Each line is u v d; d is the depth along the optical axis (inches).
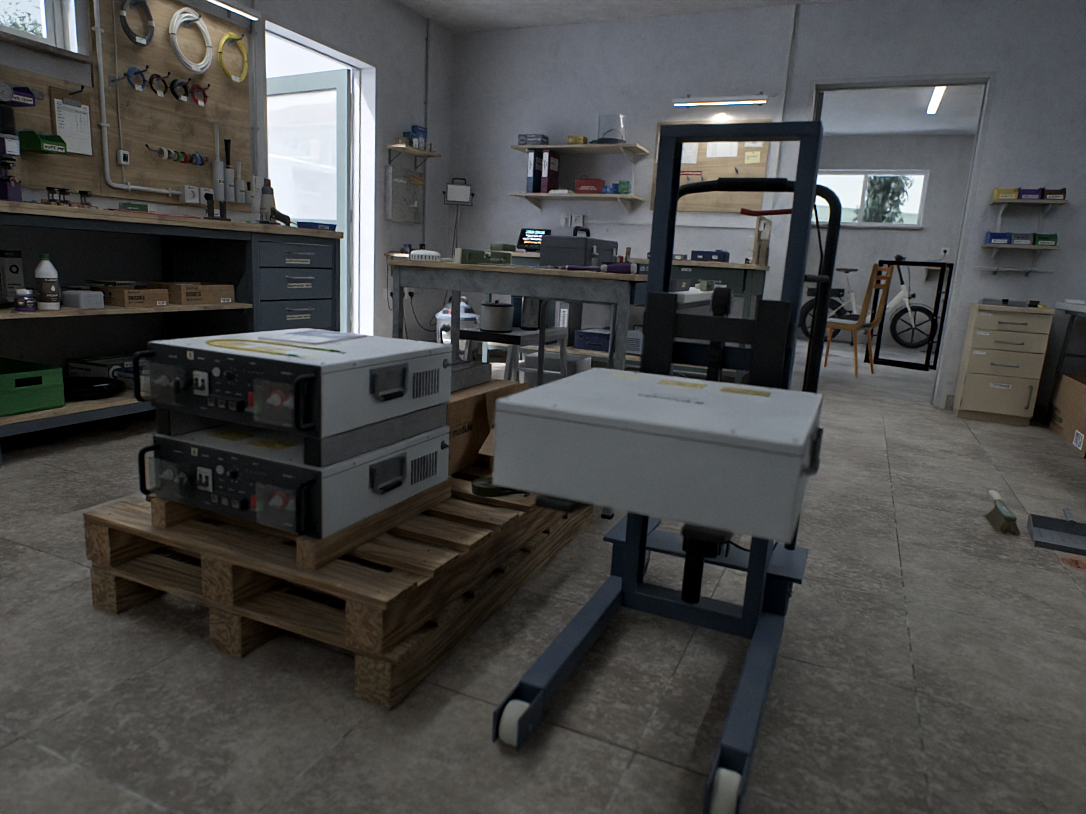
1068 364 171.92
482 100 223.92
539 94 215.92
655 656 59.05
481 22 211.70
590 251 107.22
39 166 118.84
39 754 43.98
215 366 53.53
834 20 180.70
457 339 113.76
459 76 225.86
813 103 187.17
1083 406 143.96
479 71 222.78
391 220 208.14
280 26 161.82
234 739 46.29
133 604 61.99
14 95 108.96
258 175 161.73
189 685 51.66
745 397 47.79
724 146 195.94
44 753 44.09
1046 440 152.78
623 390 47.80
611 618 62.02
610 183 211.25
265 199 148.68
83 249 128.01
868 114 301.02
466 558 58.58
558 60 211.82
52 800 40.47
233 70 151.07
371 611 48.70
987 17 167.67
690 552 61.33
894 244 348.97
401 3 199.46
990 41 168.16
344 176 200.92
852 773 46.41
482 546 61.00
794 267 53.63
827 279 60.43
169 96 138.51
